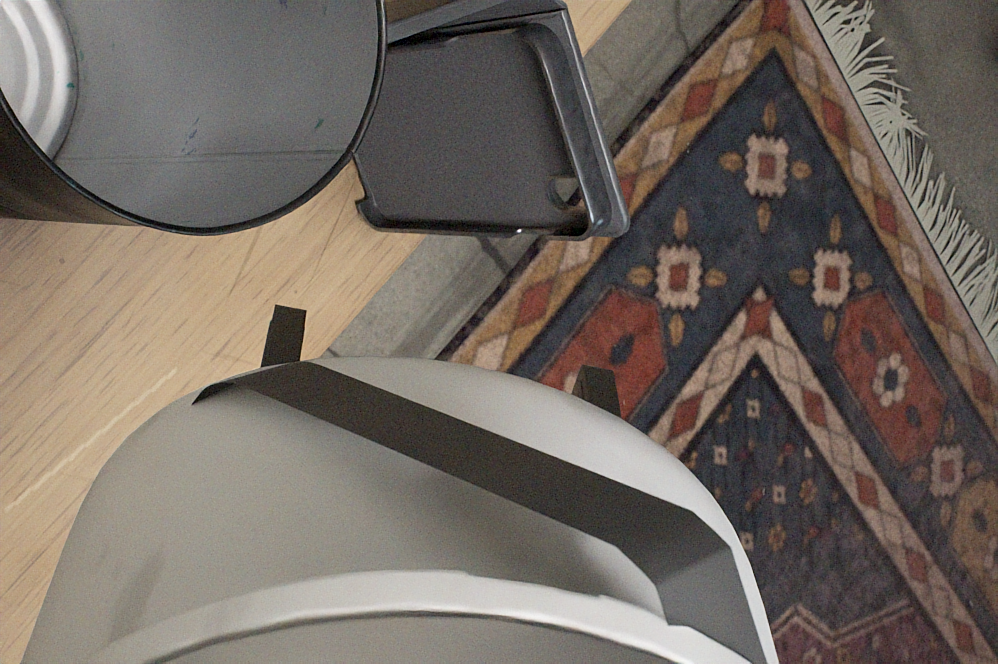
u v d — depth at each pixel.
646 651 0.102
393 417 0.131
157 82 0.465
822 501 1.907
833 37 1.846
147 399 0.544
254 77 0.413
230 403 0.143
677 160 1.695
